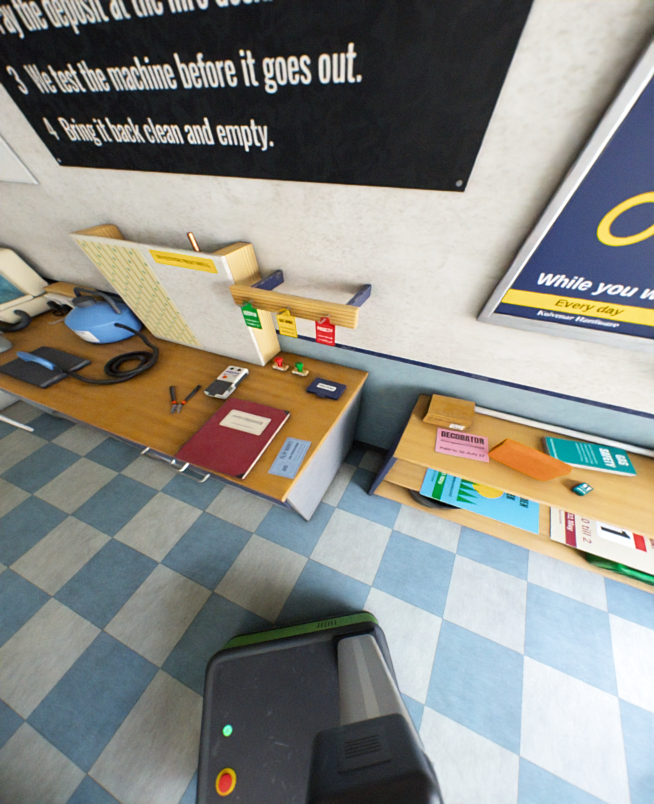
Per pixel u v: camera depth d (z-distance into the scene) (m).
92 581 1.191
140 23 0.419
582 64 0.315
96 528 1.342
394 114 0.402
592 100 0.333
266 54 0.398
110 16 0.424
